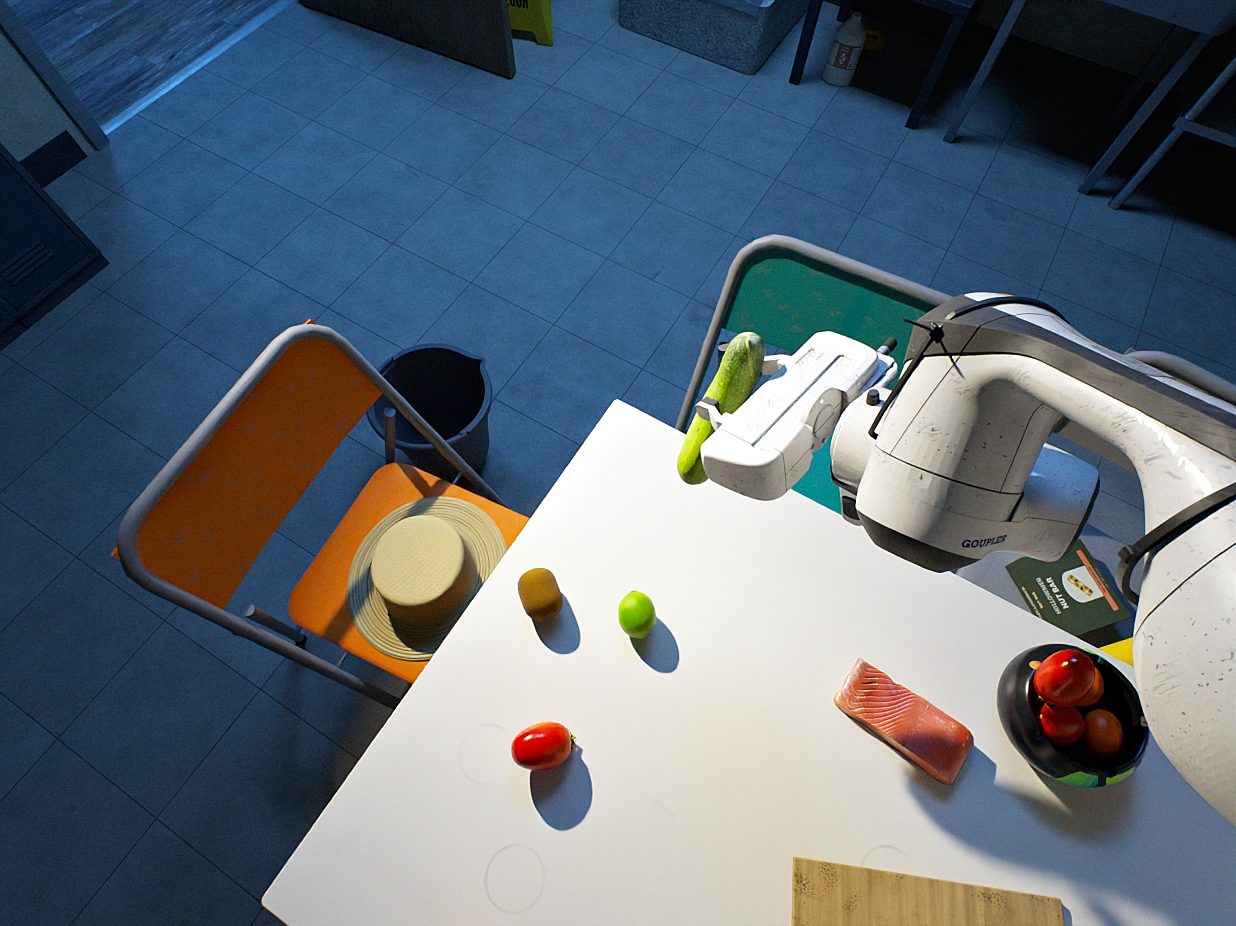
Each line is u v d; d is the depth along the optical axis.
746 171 2.305
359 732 1.495
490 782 0.787
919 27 2.648
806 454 0.589
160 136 2.324
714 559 0.912
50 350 1.925
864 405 0.547
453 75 2.499
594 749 0.805
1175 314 2.066
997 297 0.404
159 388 1.877
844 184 2.287
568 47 2.586
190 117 2.369
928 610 0.887
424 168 2.280
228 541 0.970
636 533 0.927
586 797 0.782
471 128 2.373
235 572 0.981
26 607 1.602
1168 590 0.267
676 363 1.949
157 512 0.887
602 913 0.732
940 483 0.416
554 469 1.790
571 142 2.351
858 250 2.156
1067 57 2.475
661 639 0.864
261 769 1.458
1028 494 0.443
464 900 0.735
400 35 2.561
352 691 1.532
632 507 0.944
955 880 0.752
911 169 2.326
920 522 0.425
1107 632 1.185
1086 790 0.795
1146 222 2.236
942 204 2.254
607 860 0.754
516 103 2.436
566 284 2.070
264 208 2.185
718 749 0.807
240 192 2.214
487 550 1.223
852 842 0.767
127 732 1.485
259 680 1.539
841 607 0.887
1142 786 0.799
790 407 0.607
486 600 0.881
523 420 1.855
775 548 0.921
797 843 0.765
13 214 1.781
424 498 1.268
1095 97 2.517
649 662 0.851
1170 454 0.287
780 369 0.643
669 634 0.867
